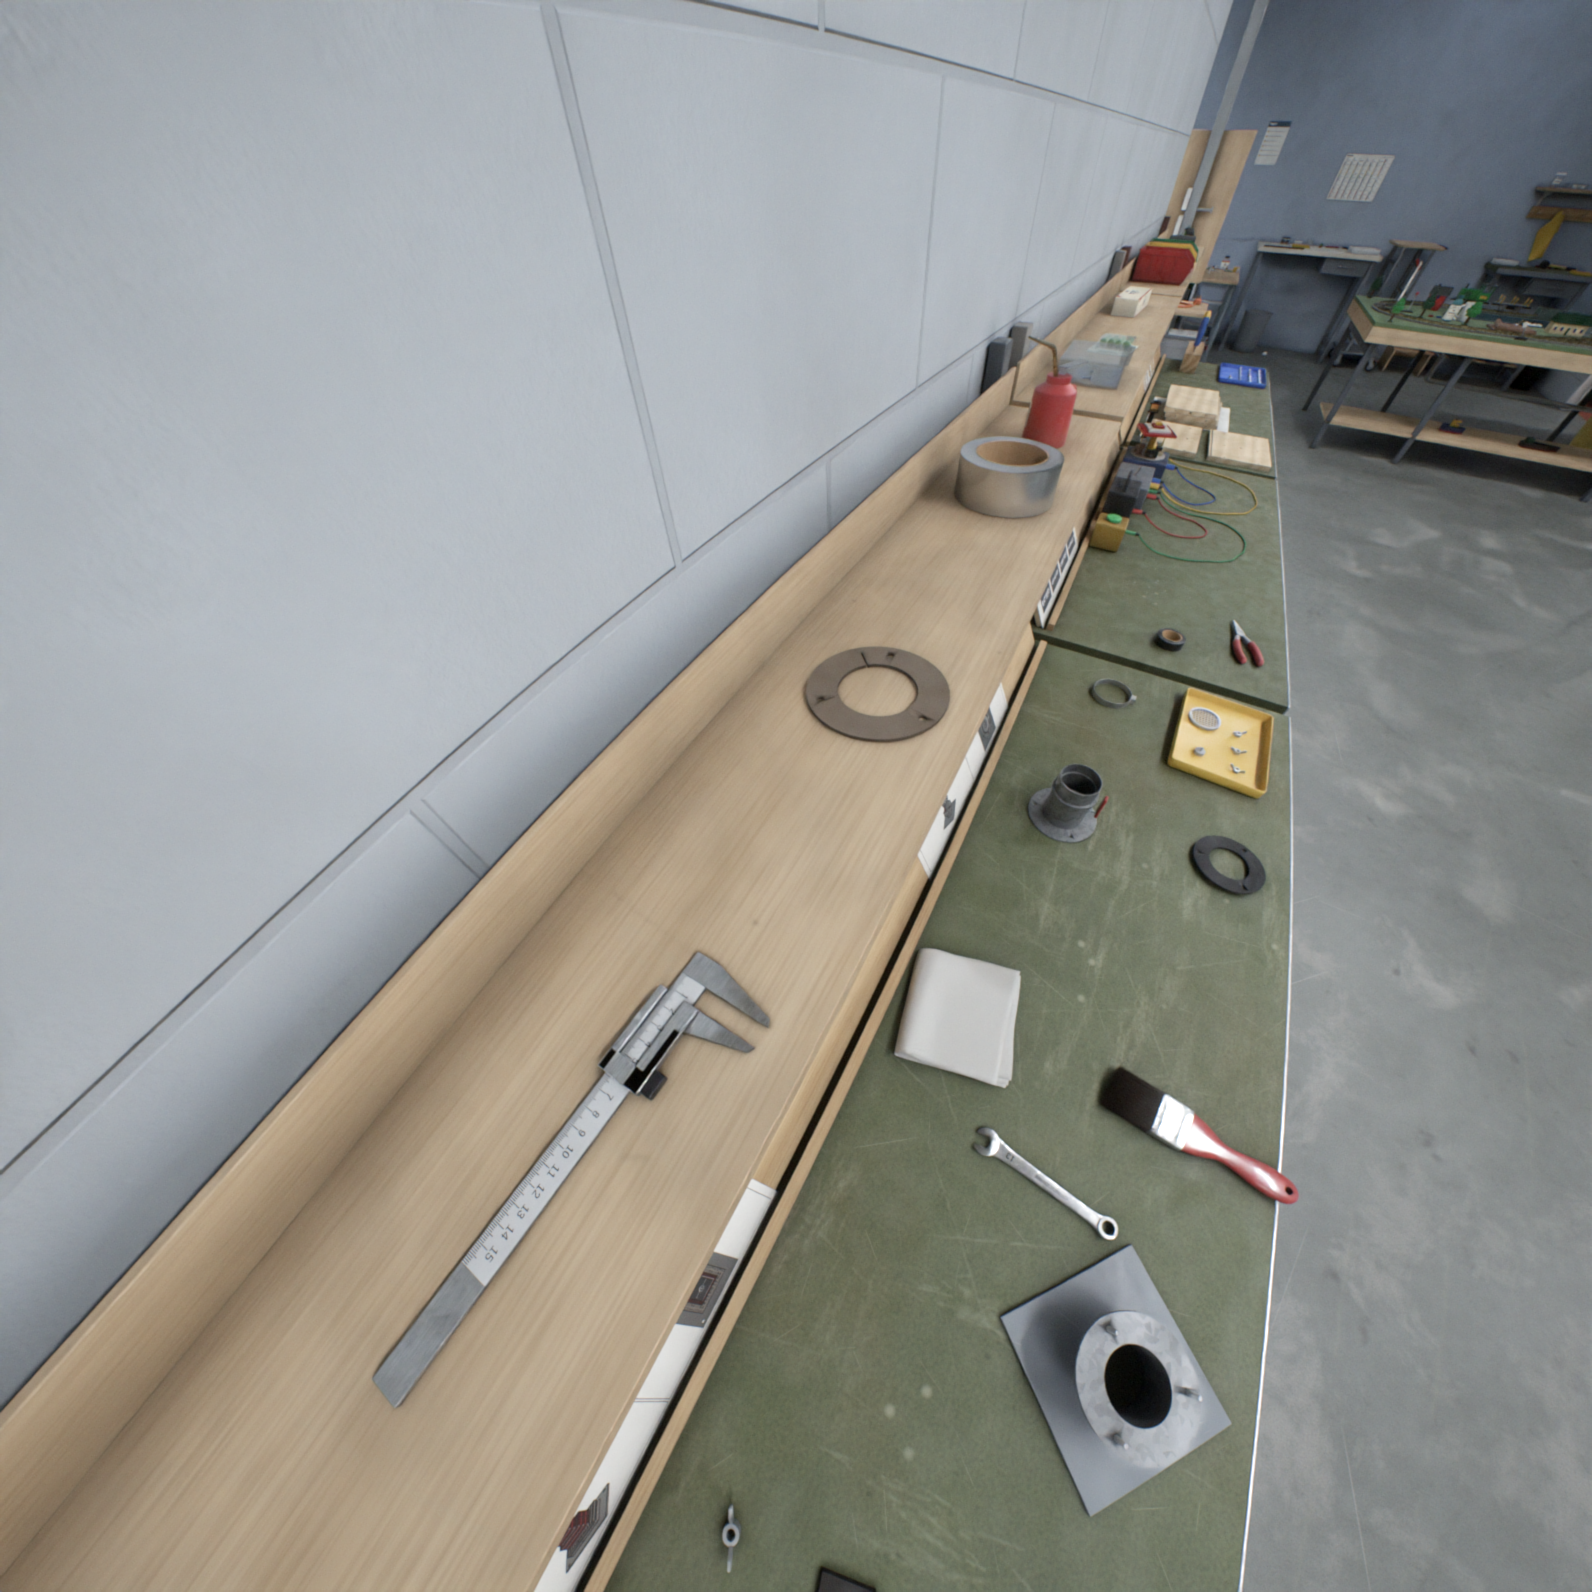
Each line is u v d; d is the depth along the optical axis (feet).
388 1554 0.527
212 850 0.579
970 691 1.310
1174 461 5.342
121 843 0.503
